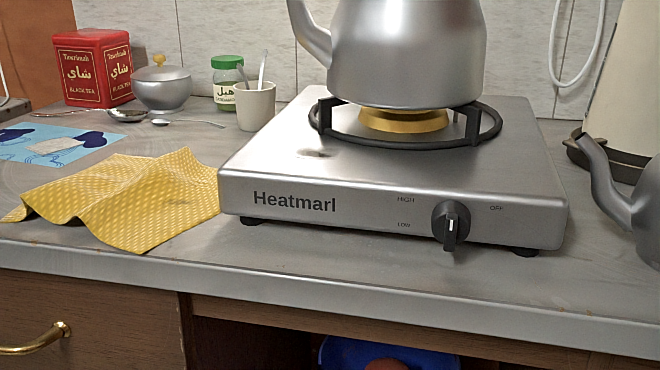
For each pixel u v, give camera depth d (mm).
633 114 604
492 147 544
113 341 558
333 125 607
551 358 474
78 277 502
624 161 620
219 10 888
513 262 467
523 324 419
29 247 499
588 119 664
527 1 785
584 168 652
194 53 926
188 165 638
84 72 856
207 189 598
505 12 797
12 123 810
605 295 425
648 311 407
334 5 845
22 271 547
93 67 848
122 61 891
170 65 870
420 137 571
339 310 452
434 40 497
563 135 771
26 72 1017
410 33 495
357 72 524
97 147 719
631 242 499
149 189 558
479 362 1049
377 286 437
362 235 508
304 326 520
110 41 857
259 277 457
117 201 531
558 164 671
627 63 604
